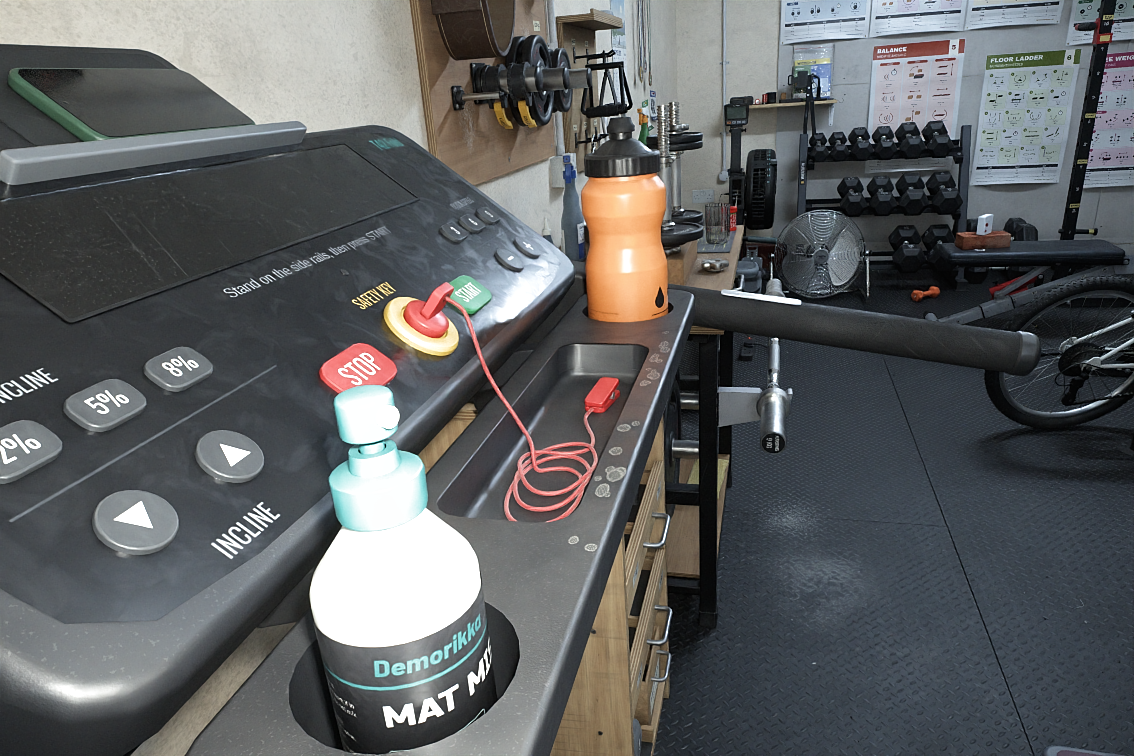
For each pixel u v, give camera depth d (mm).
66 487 272
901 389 3211
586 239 2179
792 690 1690
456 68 1498
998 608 1895
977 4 4429
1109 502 2303
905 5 4515
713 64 4921
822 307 760
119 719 236
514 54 1717
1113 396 2664
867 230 5056
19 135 407
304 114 1048
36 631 232
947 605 1918
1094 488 2382
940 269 4441
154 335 353
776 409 1526
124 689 235
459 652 252
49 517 260
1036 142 4614
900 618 1885
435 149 1424
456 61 1497
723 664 1780
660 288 668
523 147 1915
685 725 1619
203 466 311
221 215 459
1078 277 3583
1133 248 4711
